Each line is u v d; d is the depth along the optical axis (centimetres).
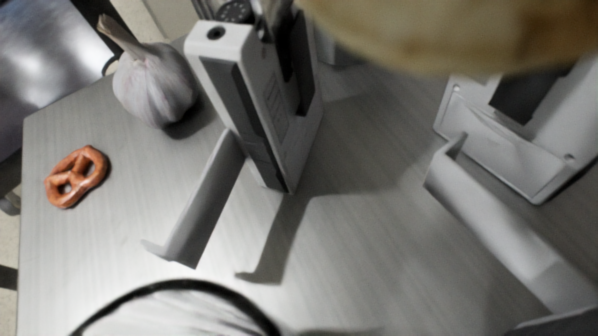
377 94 20.3
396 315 14.2
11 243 137.5
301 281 15.8
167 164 21.4
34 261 20.0
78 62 71.3
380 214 16.5
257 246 17.2
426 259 15.1
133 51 19.1
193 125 22.7
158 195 20.3
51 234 20.7
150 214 19.8
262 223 17.8
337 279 15.5
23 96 69.5
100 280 18.3
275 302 15.6
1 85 73.5
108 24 17.7
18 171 61.4
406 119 19.0
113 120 24.7
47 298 18.5
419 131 18.4
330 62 22.4
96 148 23.6
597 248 13.9
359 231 16.3
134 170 21.8
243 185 19.3
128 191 21.0
